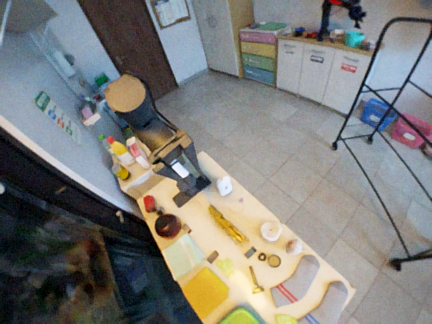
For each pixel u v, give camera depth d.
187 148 0.268
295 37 1.677
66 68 1.168
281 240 0.538
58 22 1.548
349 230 1.074
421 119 1.311
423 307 0.590
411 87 1.252
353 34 1.289
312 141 1.703
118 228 0.654
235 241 0.574
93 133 1.059
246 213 0.634
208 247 0.580
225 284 0.487
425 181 1.075
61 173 0.490
